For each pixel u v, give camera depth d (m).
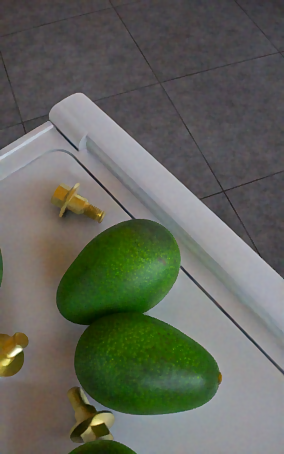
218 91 1.255
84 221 0.400
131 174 0.404
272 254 1.006
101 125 0.432
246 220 1.049
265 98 1.243
